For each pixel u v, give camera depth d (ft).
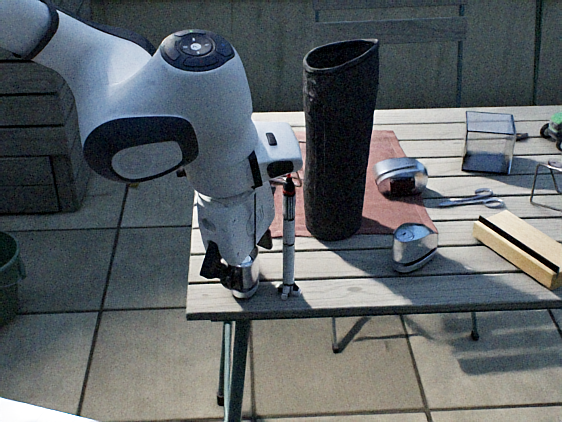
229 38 9.743
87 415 5.965
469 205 4.051
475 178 4.286
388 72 10.114
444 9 9.706
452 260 3.644
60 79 7.673
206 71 2.419
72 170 8.124
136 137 2.464
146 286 7.309
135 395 6.141
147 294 7.208
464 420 5.936
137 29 9.612
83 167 8.637
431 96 10.334
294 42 9.821
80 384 6.242
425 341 6.676
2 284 6.553
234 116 2.566
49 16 2.530
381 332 6.770
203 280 3.514
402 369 6.389
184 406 6.045
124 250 7.802
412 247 3.455
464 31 6.485
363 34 6.388
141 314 6.969
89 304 7.085
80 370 6.376
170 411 6.001
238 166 2.729
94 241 7.930
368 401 6.092
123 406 6.043
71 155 8.057
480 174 4.329
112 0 9.402
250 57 9.893
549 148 4.583
